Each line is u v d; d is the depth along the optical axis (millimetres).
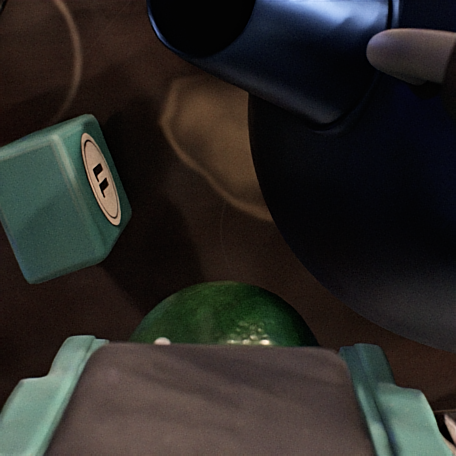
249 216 342
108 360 88
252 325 176
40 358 351
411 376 358
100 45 327
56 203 267
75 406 77
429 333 223
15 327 348
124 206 324
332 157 210
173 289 347
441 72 96
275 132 248
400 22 189
